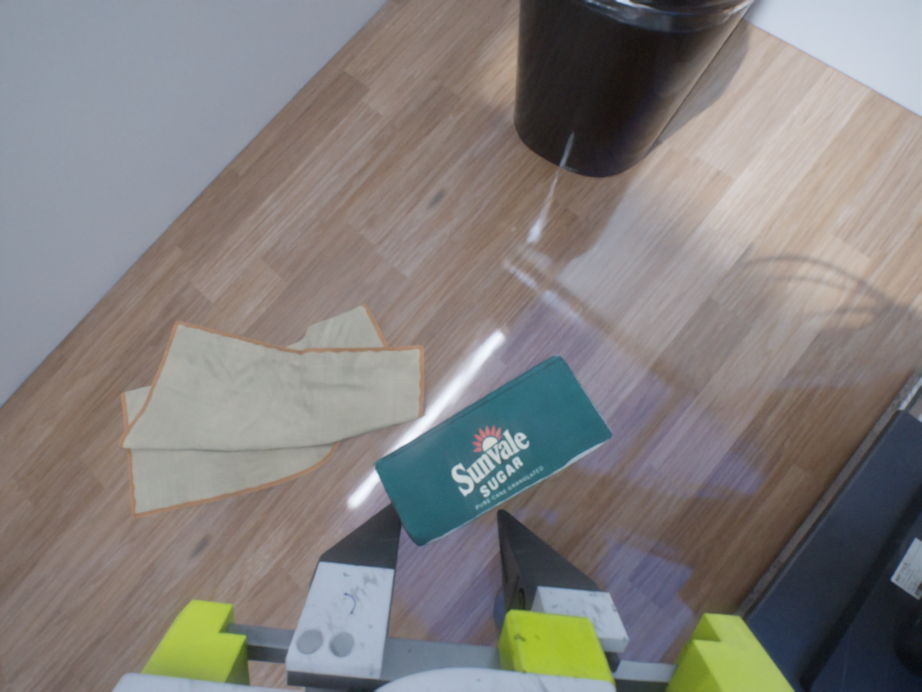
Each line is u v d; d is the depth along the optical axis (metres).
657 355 0.318
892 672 0.226
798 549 0.253
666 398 0.311
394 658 0.095
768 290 0.318
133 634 0.323
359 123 0.388
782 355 0.307
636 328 0.324
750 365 0.309
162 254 0.386
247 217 0.383
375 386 0.335
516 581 0.138
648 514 0.298
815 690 0.229
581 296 0.333
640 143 0.307
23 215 0.290
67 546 0.343
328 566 0.113
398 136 0.381
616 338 0.324
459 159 0.369
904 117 0.331
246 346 0.357
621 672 0.108
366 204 0.371
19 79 0.241
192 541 0.332
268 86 0.374
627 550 0.295
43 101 0.257
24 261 0.310
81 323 0.382
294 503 0.328
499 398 0.153
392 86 0.392
